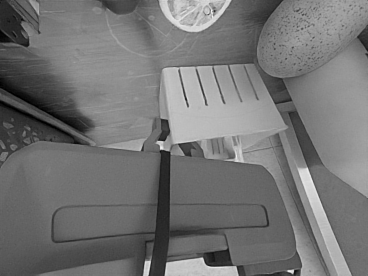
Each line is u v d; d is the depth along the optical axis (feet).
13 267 0.222
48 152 0.327
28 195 0.278
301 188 1.058
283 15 0.403
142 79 0.640
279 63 0.443
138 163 0.384
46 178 0.302
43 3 0.367
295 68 0.437
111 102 0.746
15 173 0.284
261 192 0.479
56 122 0.693
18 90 0.583
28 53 0.464
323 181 1.094
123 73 0.591
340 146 0.596
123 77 0.610
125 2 0.313
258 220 0.430
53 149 0.334
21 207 0.264
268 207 0.457
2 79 0.532
